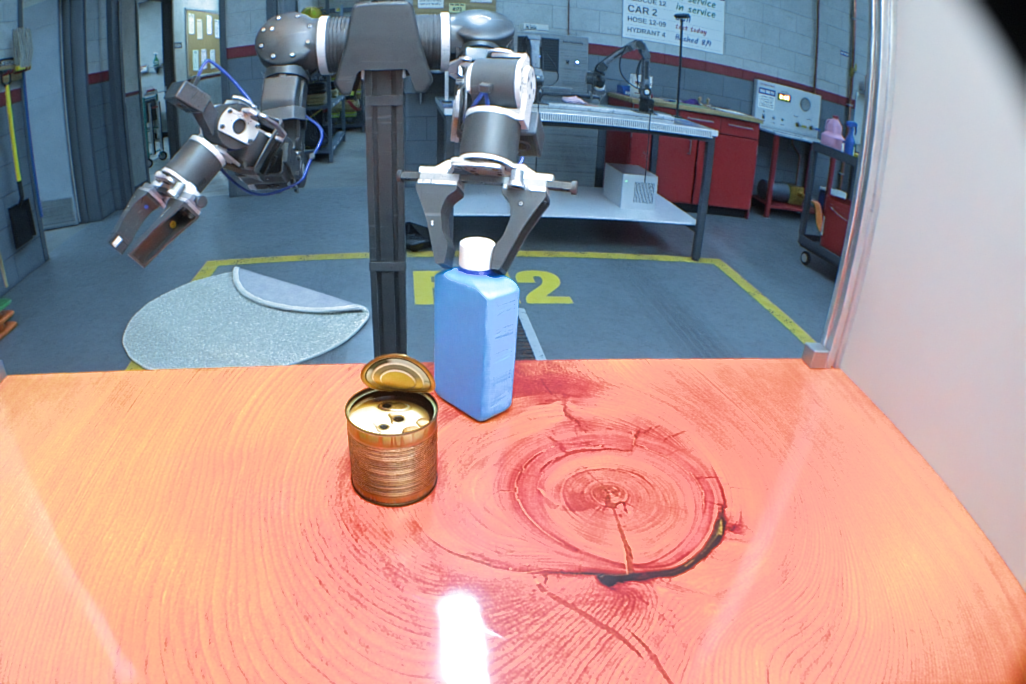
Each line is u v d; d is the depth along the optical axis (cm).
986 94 35.7
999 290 40.2
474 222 404.5
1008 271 38.4
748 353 248.1
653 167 404.4
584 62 419.7
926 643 33.3
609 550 46.4
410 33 81.5
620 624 40.0
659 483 53.2
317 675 36.6
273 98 83.6
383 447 48.0
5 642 35.1
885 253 59.9
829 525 46.7
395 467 49.0
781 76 441.2
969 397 46.0
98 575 42.5
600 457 56.8
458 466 55.8
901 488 50.0
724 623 39.1
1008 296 38.8
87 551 44.6
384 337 111.2
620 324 269.7
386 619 41.0
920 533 44.0
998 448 41.0
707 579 43.0
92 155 427.0
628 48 287.2
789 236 426.5
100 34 398.4
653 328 266.9
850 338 69.3
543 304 286.9
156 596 41.4
